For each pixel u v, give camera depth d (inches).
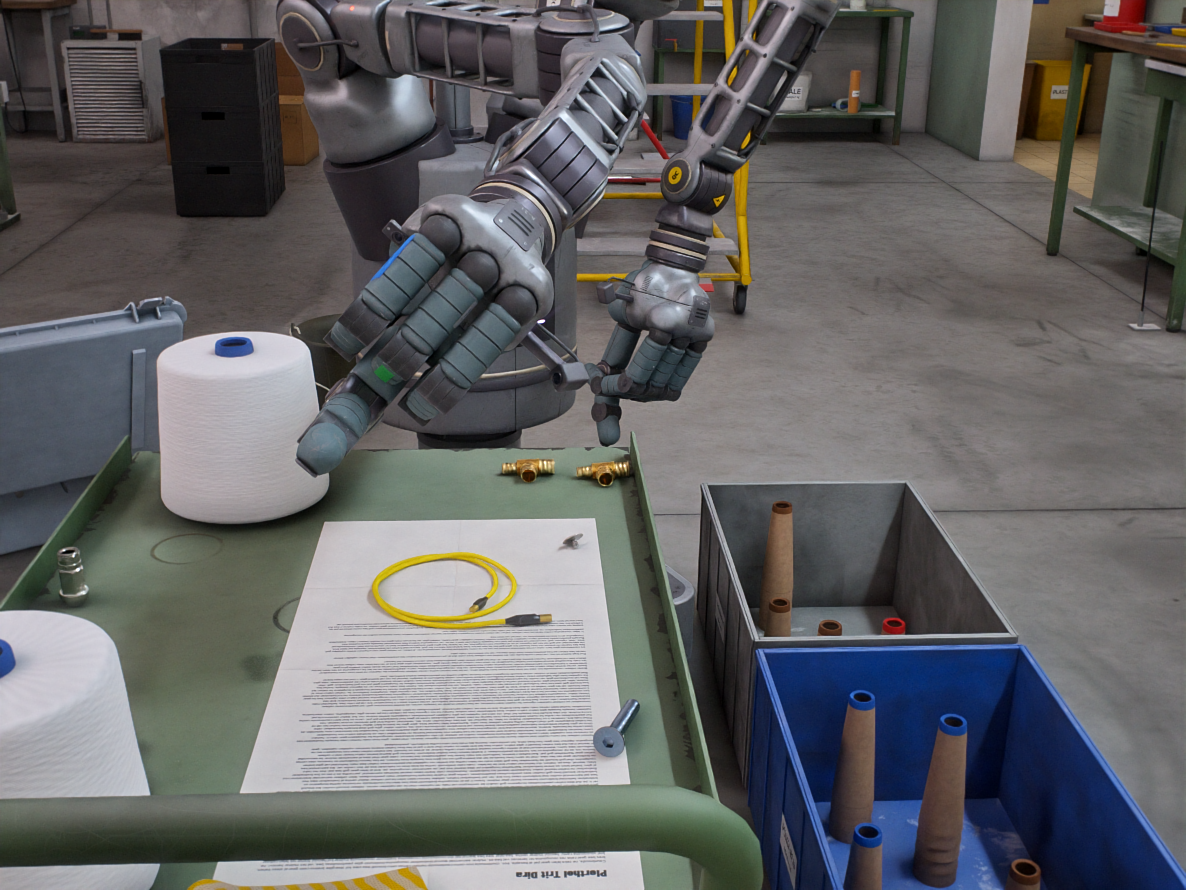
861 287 198.97
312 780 37.12
